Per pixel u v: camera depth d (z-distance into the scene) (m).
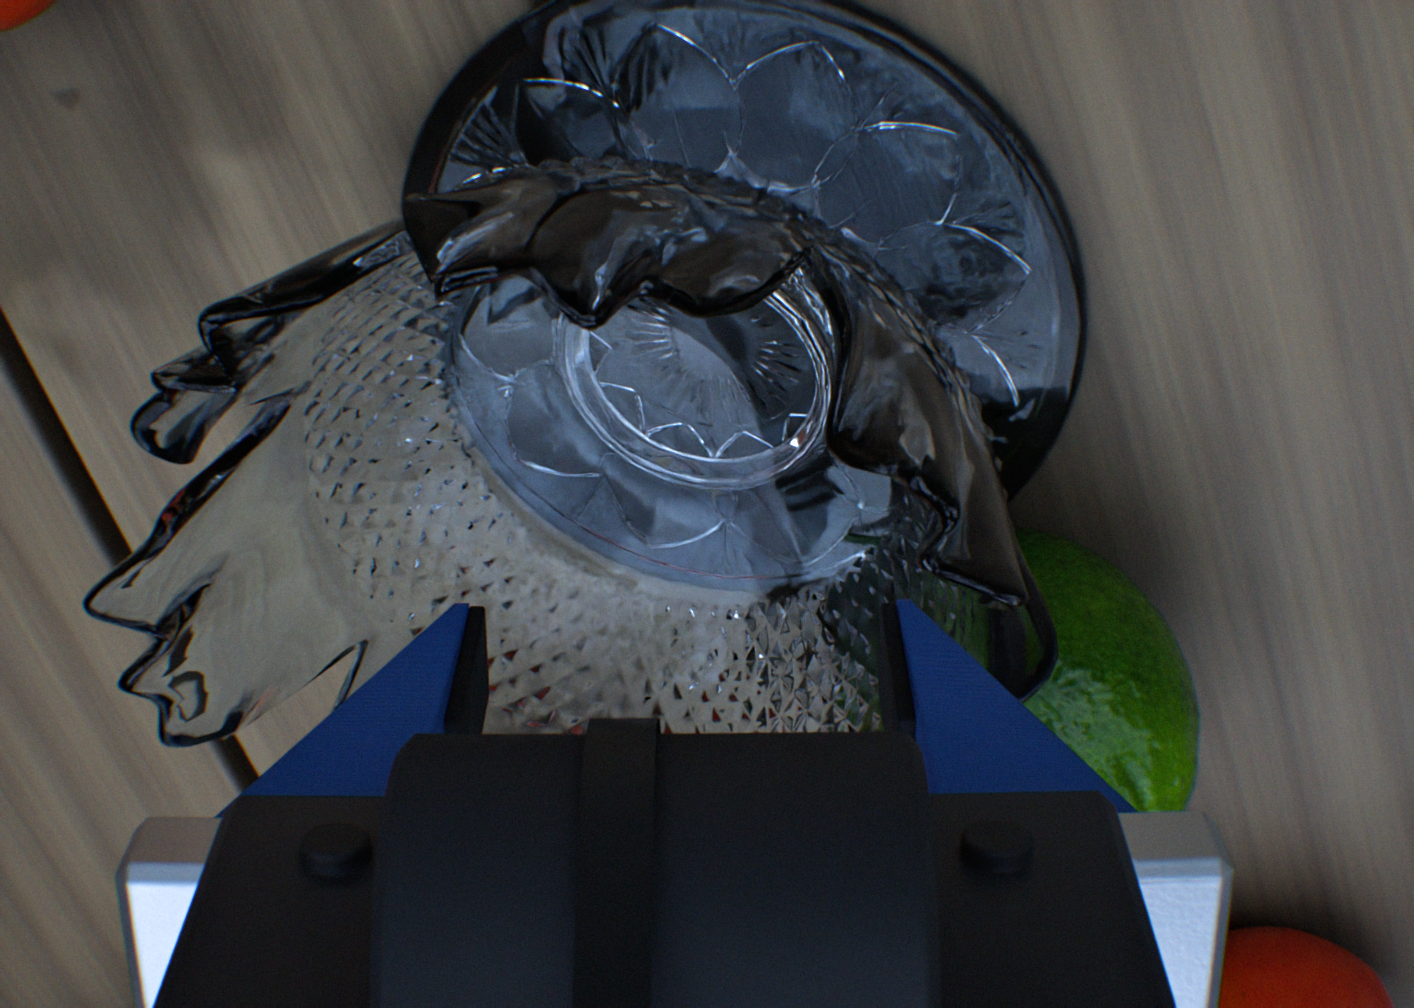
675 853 0.163
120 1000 0.596
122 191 0.435
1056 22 0.367
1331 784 0.447
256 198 0.428
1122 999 0.173
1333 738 0.440
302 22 0.403
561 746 0.174
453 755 0.172
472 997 0.158
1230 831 0.461
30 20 0.417
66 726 0.534
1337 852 0.457
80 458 0.492
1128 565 0.428
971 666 0.270
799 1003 0.158
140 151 0.429
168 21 0.410
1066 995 0.174
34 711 0.534
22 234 0.448
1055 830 0.198
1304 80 0.361
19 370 0.476
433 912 0.160
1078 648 0.391
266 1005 0.173
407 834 0.164
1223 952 0.219
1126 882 0.189
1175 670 0.399
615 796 0.165
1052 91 0.375
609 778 0.167
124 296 0.451
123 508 0.486
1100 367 0.404
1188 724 0.398
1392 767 0.440
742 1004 0.158
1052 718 0.388
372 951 0.160
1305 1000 0.442
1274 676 0.434
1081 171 0.382
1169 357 0.399
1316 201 0.374
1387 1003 0.456
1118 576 0.406
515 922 0.160
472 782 0.168
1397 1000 0.478
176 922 0.217
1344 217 0.374
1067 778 0.240
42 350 0.465
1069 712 0.388
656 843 0.163
